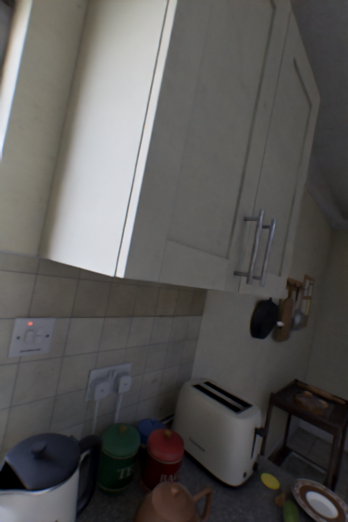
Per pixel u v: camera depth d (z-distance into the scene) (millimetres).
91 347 674
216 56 431
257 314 1430
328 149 1524
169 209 383
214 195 481
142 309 795
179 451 623
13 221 509
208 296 1091
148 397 871
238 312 1330
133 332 779
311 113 812
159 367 894
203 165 444
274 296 780
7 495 348
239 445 677
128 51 406
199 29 380
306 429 2745
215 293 1131
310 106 811
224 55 447
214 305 1138
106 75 447
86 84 500
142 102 359
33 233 540
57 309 591
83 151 466
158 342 872
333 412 1720
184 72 369
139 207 340
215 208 489
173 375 961
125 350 765
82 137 478
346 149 1490
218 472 689
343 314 2680
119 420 784
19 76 485
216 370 1233
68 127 531
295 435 2607
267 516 618
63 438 453
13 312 522
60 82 540
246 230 581
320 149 1540
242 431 680
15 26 559
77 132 496
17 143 497
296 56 663
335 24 831
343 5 774
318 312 2837
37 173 531
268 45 550
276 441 2239
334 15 806
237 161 527
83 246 416
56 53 527
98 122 442
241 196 543
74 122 513
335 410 1758
